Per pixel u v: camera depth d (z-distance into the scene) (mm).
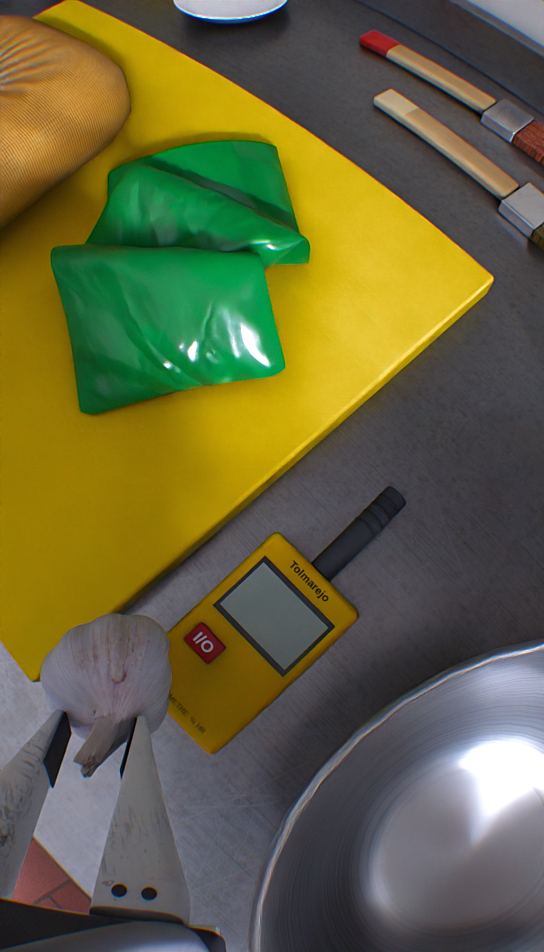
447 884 284
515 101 439
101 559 323
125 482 334
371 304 359
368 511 328
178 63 429
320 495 350
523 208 388
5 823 168
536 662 236
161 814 179
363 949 255
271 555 320
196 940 83
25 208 370
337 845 270
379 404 363
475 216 401
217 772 310
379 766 270
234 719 297
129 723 227
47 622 314
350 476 352
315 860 250
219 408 344
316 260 368
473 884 283
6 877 153
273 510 348
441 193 407
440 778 302
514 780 300
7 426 345
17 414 346
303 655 305
